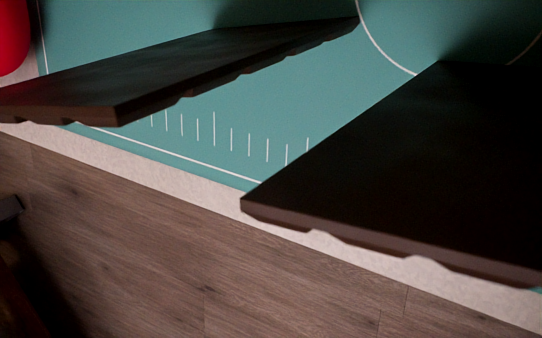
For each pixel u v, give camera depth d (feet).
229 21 0.779
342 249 0.824
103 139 1.023
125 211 5.239
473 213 0.308
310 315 4.437
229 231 4.583
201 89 0.450
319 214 0.316
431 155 0.386
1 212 5.994
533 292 0.689
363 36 0.681
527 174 0.350
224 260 4.746
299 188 0.349
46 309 6.809
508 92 0.512
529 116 0.449
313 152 0.403
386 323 4.053
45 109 0.414
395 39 0.661
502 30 0.595
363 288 4.049
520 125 0.432
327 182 0.355
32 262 6.566
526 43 0.587
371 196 0.334
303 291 4.382
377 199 0.330
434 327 3.840
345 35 0.693
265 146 0.825
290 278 4.406
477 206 0.315
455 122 0.446
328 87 0.733
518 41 0.591
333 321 4.327
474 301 0.738
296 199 0.335
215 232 4.678
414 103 0.497
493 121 0.443
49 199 5.869
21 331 6.160
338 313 4.269
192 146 0.907
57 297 6.551
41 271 6.529
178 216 4.858
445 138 0.415
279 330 4.696
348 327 4.266
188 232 4.864
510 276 0.265
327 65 0.722
